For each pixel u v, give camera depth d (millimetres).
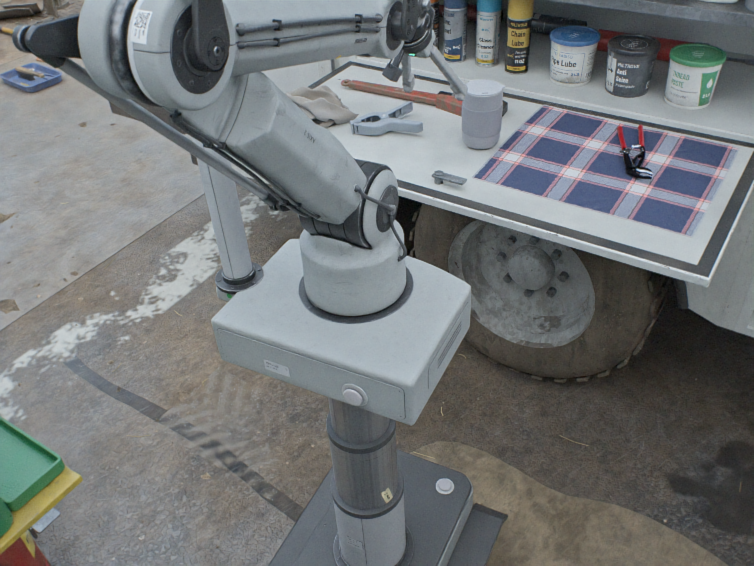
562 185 1489
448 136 1688
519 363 2430
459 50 1999
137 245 3255
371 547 1609
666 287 2125
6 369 2667
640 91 1778
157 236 3303
